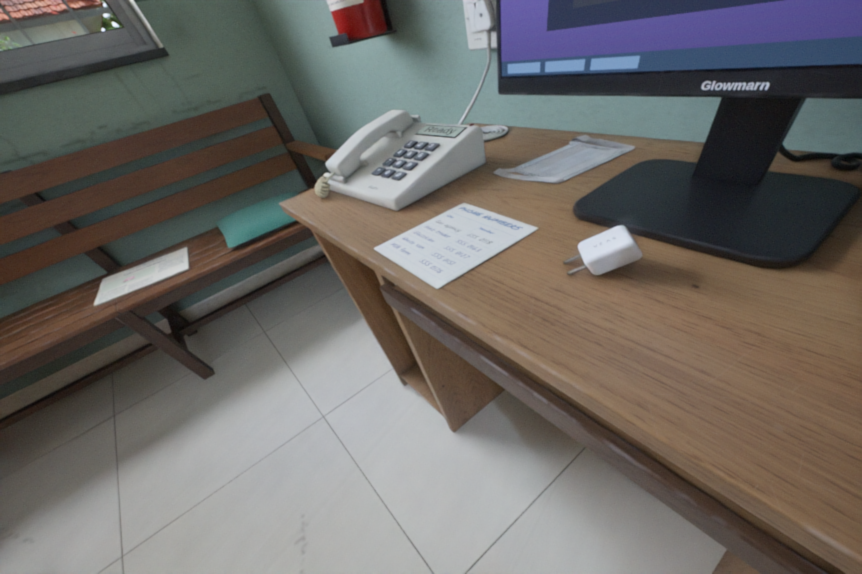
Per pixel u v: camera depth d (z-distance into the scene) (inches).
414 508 33.02
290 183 61.45
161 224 52.75
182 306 60.49
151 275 44.87
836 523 6.20
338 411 43.10
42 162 40.71
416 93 34.03
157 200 48.83
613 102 21.36
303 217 21.52
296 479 37.37
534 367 10.34
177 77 45.83
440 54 28.87
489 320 11.71
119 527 36.85
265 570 31.32
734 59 10.24
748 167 13.97
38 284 47.44
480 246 15.18
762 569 8.68
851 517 6.23
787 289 10.38
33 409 46.13
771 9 9.20
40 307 44.71
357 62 37.96
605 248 11.71
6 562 36.13
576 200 16.80
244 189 57.40
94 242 46.54
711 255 12.12
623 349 9.85
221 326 61.49
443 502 32.96
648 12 11.06
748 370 8.69
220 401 47.98
